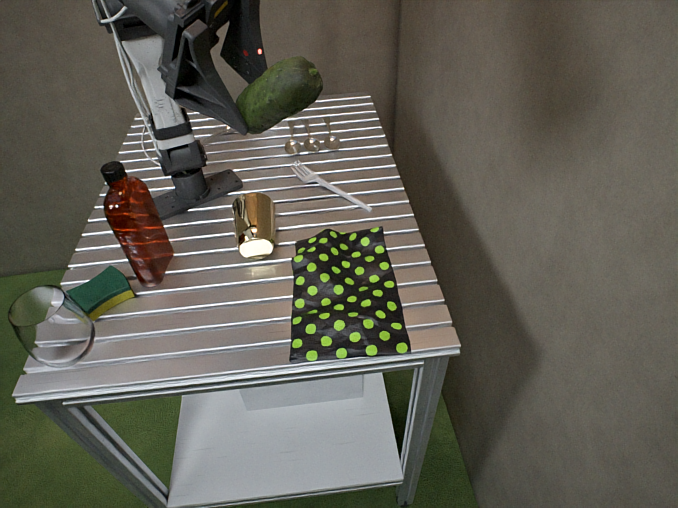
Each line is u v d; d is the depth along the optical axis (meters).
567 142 0.603
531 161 0.704
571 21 0.560
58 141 1.506
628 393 0.539
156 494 0.960
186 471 1.061
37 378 0.636
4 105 1.398
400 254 0.782
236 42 0.451
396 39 1.419
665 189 0.447
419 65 1.229
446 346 0.645
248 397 1.115
